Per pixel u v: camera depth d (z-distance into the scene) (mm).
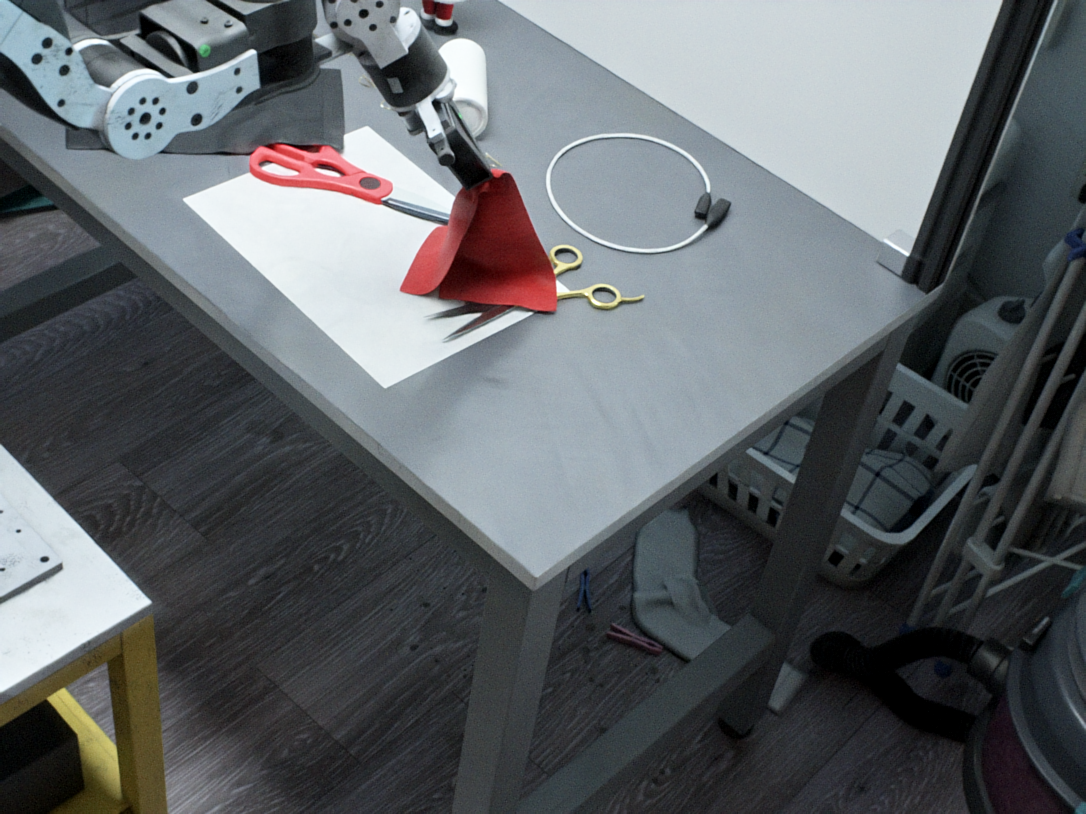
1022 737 1738
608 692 2022
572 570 1272
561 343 1386
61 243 2511
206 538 2127
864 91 1471
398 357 1352
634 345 1395
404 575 2119
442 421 1305
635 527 1317
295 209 1476
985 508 2001
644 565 2169
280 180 1492
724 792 1937
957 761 2005
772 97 1552
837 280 1488
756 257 1499
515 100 1638
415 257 1444
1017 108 2271
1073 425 1744
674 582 2142
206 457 2228
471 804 1476
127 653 1480
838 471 1641
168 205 1461
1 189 2451
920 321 2322
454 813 1510
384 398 1316
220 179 1495
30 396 2273
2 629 1423
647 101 1663
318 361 1338
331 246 1444
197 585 2070
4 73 992
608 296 1437
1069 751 1684
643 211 1531
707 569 2182
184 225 1443
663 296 1445
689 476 1311
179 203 1464
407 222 1480
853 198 1537
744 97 1578
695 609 2115
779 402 1366
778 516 2190
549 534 1232
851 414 1592
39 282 2115
